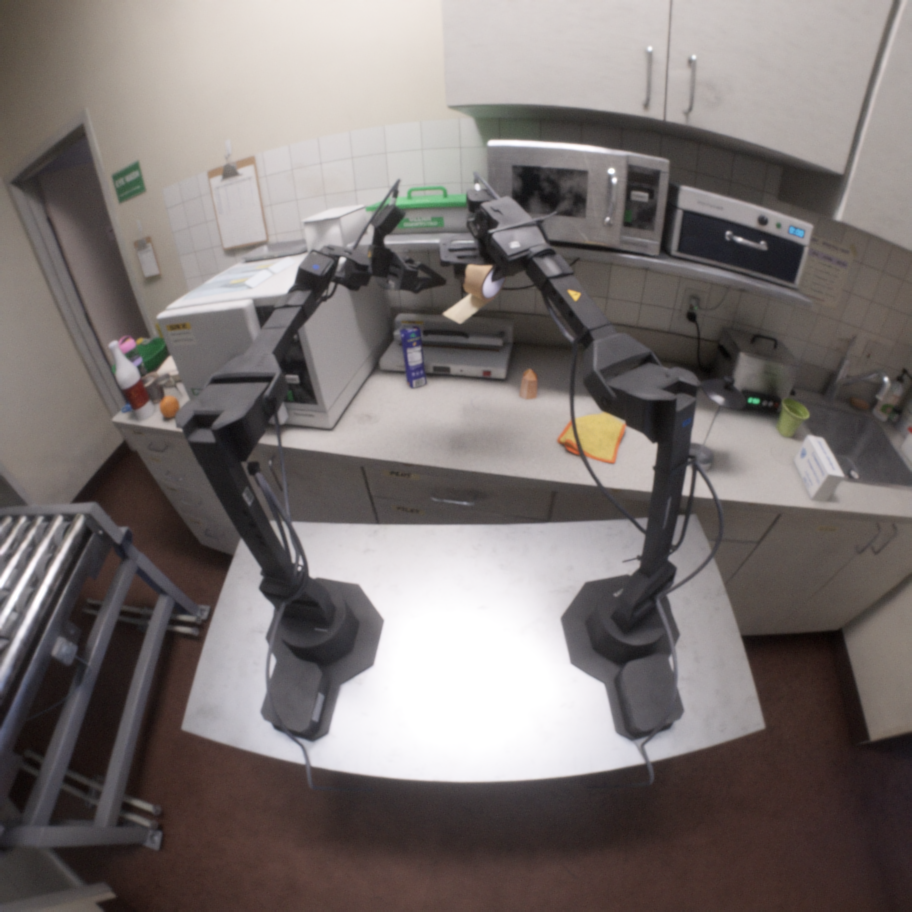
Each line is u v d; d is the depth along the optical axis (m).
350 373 0.995
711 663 0.525
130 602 1.449
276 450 0.931
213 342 0.774
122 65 0.664
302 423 0.947
